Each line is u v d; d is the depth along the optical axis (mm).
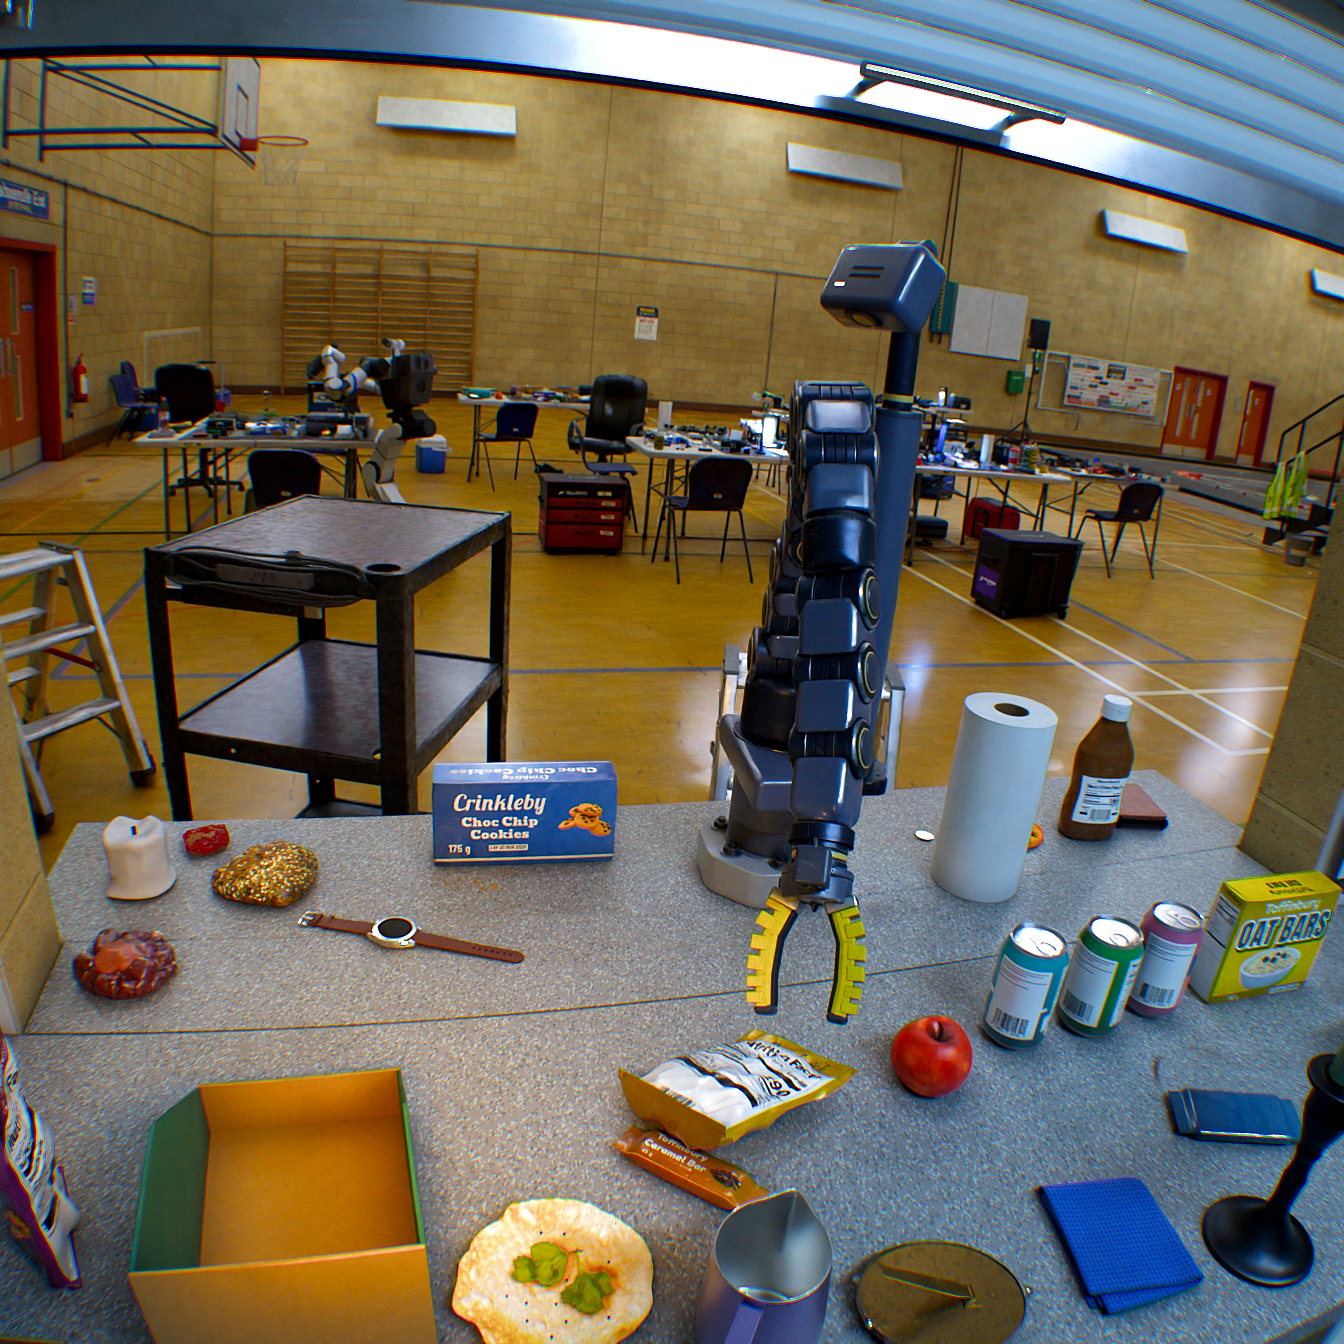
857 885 1146
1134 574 7685
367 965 914
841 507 703
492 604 2416
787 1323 514
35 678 3060
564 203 16513
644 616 5252
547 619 5050
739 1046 830
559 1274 607
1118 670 5116
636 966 962
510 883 1084
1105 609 6417
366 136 15164
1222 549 9503
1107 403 20902
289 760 1862
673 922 1042
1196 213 20003
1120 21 681
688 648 4804
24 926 775
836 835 650
